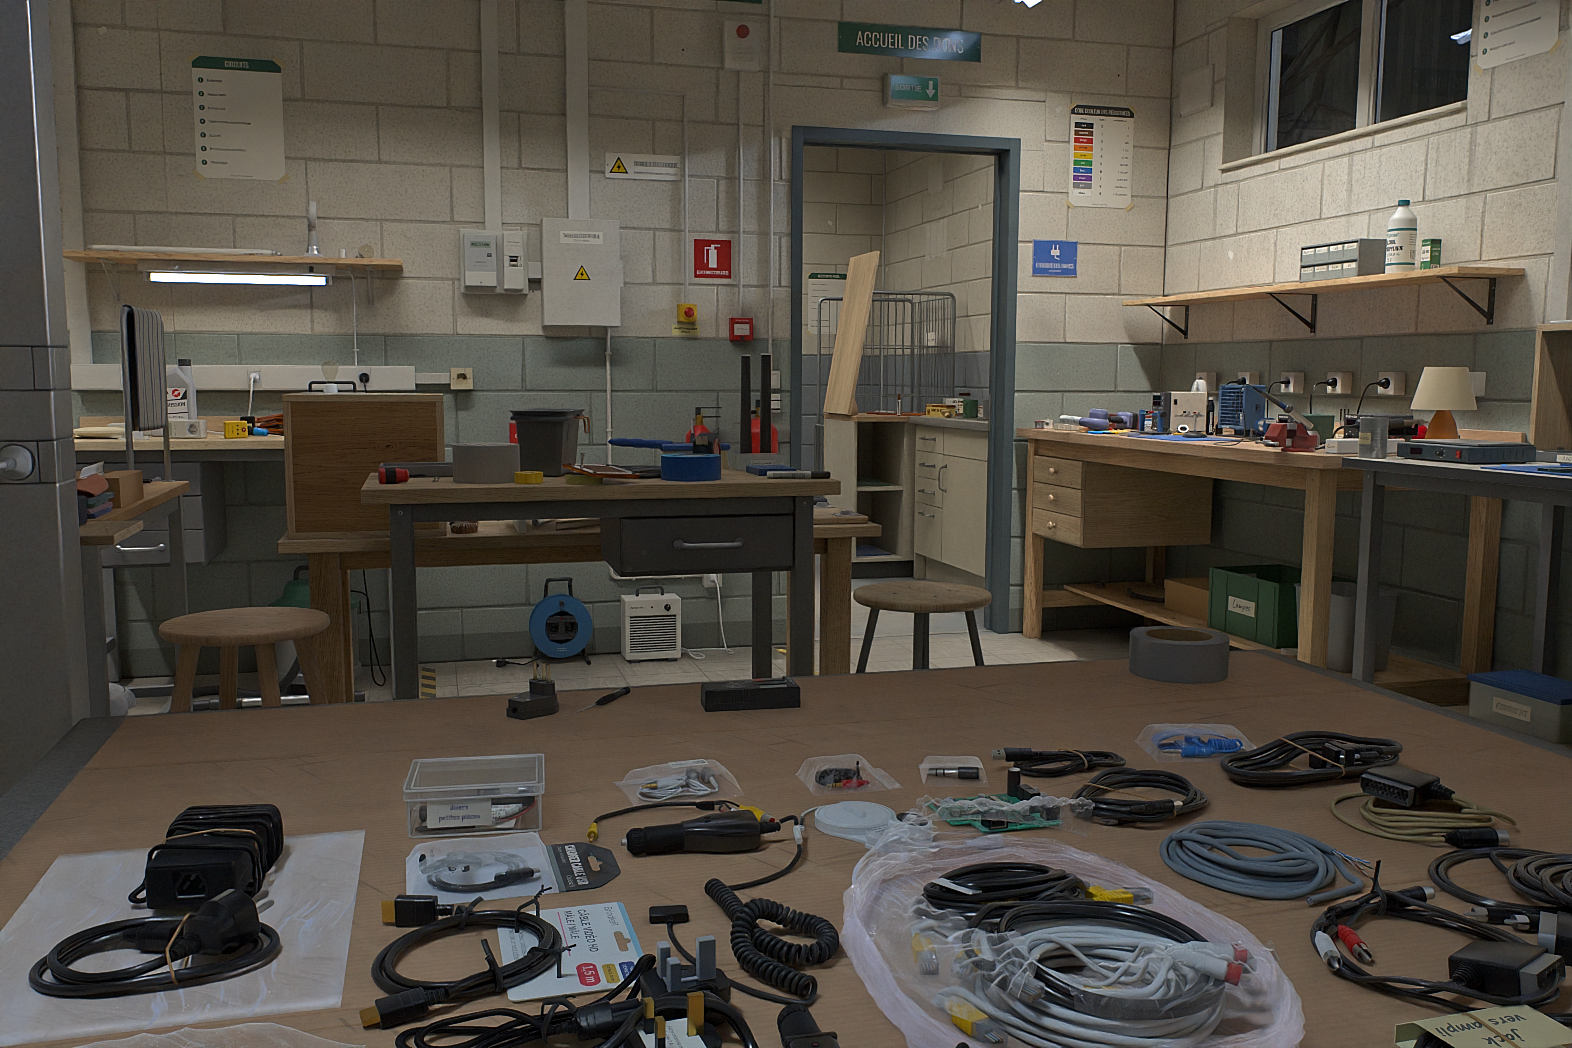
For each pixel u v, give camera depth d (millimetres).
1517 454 3332
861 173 9092
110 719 1420
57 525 1411
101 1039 729
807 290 9081
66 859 994
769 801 1137
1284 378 4833
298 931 868
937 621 5968
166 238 4643
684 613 5304
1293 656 4227
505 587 5102
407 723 1386
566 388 5075
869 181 9111
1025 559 5591
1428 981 761
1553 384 3476
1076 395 5657
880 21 5238
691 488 2621
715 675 4874
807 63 5180
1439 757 1278
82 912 897
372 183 4804
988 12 5353
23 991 782
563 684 4721
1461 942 859
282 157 4712
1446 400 3807
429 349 4925
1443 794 1101
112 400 4658
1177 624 4805
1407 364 4301
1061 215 5541
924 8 5280
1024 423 5607
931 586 3094
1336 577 4480
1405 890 899
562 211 4995
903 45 5269
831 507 3456
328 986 790
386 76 4774
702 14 5050
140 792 1154
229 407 4763
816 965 823
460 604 5063
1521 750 1304
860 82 5245
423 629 5037
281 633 2524
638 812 1107
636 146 5040
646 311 5123
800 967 820
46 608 1417
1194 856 980
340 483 2894
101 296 4610
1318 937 834
